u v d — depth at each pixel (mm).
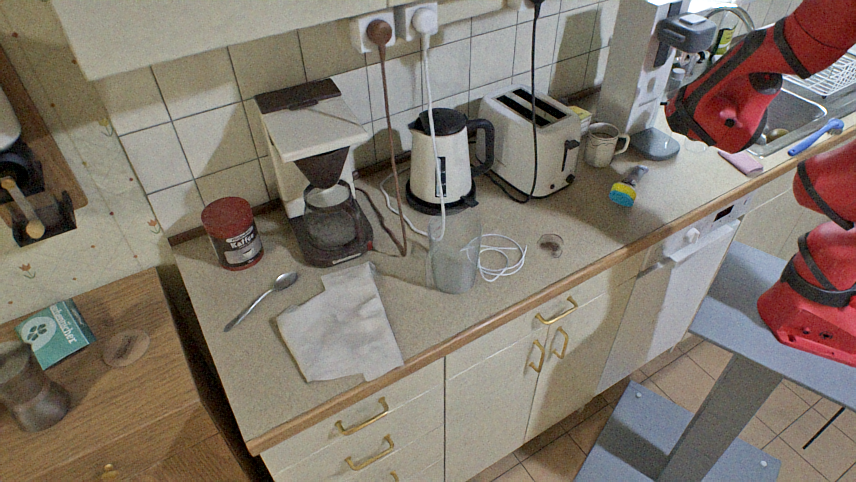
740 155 1488
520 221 1321
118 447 1006
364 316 1101
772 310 1123
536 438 1860
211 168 1224
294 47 1160
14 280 1138
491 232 1294
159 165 1155
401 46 1300
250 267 1220
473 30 1384
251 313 1124
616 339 1619
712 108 1066
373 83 1319
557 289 1173
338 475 1187
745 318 1150
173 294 1381
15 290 1152
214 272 1211
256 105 1122
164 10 702
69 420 995
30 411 948
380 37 901
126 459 1037
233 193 1292
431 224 1317
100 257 1214
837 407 1921
